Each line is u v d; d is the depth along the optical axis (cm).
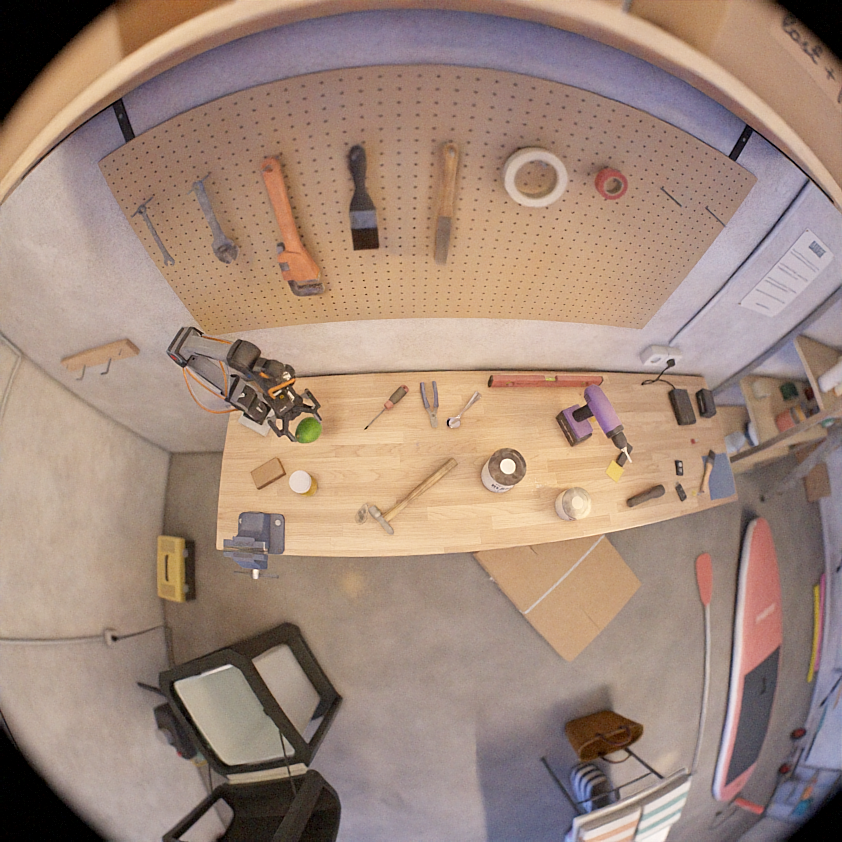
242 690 121.9
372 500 99.1
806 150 11.0
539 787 118.4
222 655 90.4
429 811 108.2
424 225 60.1
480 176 49.6
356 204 48.4
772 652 137.1
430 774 122.6
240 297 71.0
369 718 136.7
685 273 70.0
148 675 103.3
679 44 8.5
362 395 111.8
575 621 158.0
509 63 28.9
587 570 169.6
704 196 46.0
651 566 181.4
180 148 30.6
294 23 17.6
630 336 102.5
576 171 47.3
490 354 111.2
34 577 49.0
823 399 76.7
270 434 103.8
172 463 180.1
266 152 38.4
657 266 69.1
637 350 111.0
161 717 78.5
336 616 159.5
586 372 123.2
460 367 118.1
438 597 168.9
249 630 148.9
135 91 15.0
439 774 122.9
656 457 112.1
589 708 143.9
